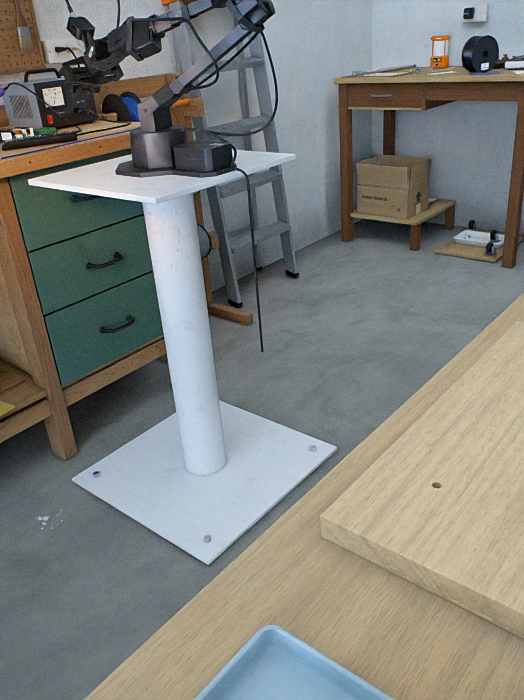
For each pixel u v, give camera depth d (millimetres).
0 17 1941
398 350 2348
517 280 2856
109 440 1966
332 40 3255
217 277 3017
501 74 2696
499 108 3235
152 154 1353
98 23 2223
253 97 2910
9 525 1651
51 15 2086
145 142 1345
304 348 2420
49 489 1772
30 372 1907
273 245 3289
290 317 2685
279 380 2217
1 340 1951
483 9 3067
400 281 2952
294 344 2456
